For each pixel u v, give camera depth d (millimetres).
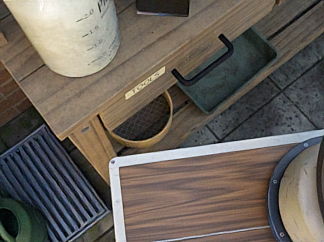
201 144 1426
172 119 1230
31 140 1406
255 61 1280
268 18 1332
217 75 1267
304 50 1533
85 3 411
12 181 1394
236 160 556
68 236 1303
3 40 555
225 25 633
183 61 635
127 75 549
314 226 410
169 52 558
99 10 439
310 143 520
